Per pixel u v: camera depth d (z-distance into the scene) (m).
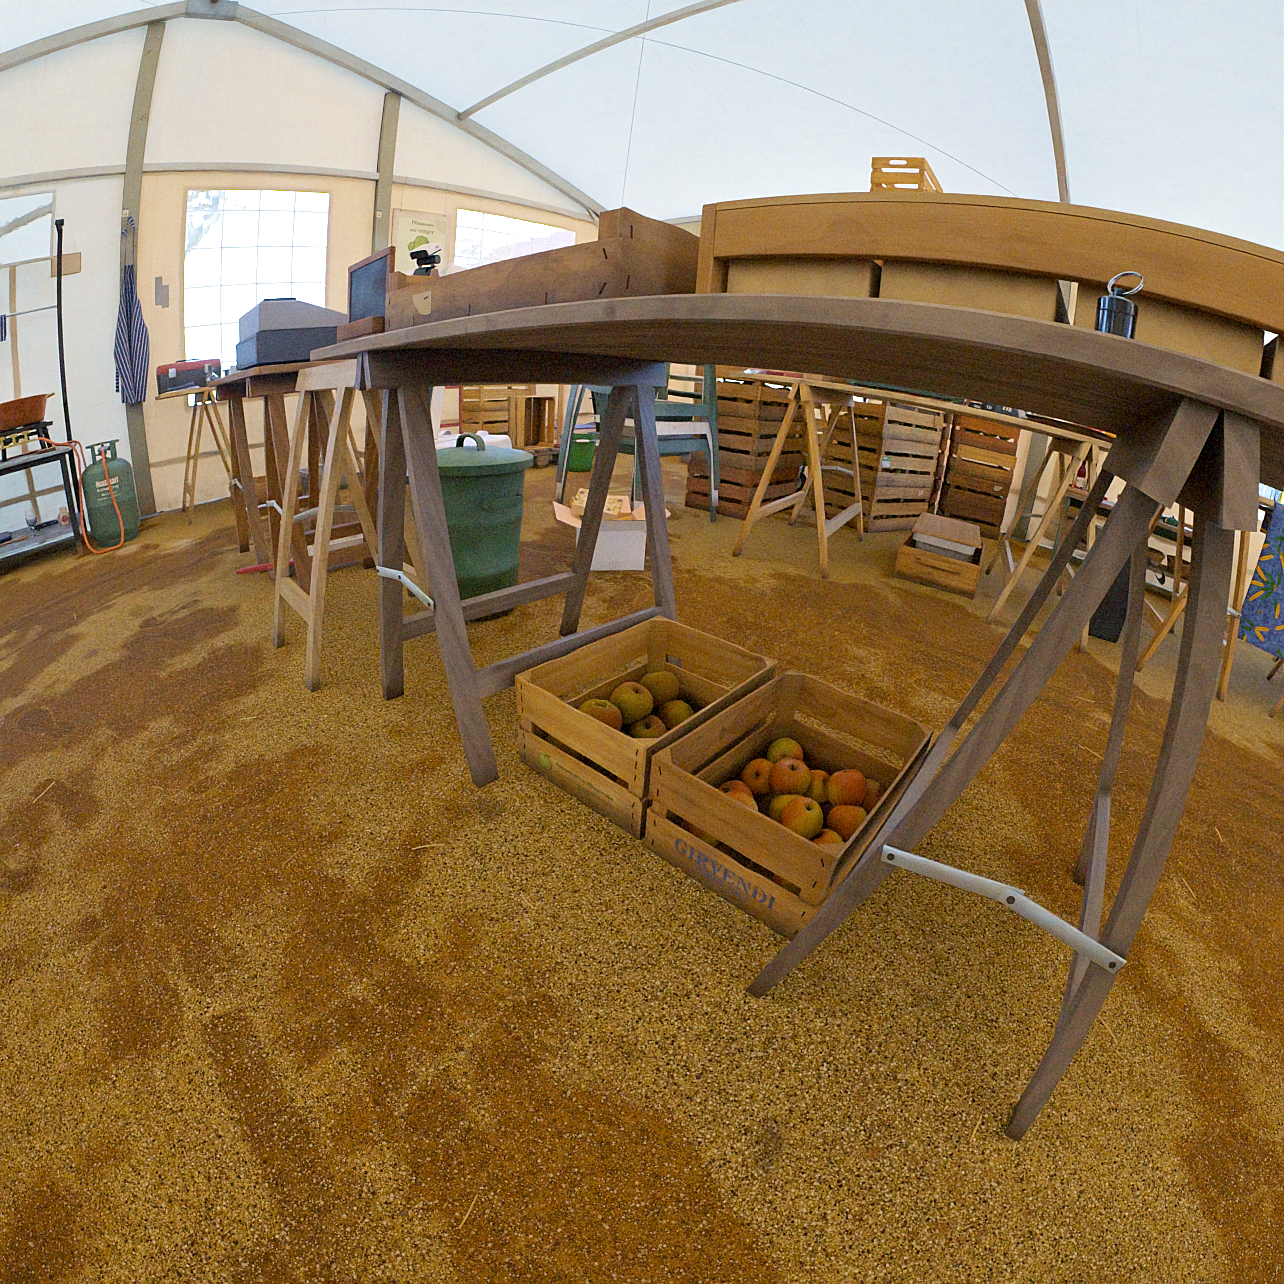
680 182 3.734
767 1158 0.470
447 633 0.923
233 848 0.781
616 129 3.137
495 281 0.572
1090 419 0.565
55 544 2.308
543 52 2.358
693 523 2.863
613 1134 0.493
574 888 0.819
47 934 0.523
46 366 1.966
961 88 1.860
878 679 1.489
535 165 3.733
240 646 1.397
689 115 2.824
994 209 0.302
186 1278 0.235
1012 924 0.759
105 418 2.391
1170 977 0.615
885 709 0.980
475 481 1.422
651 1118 0.514
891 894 0.829
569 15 1.989
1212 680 0.267
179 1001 0.522
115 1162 0.308
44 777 0.803
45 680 1.111
